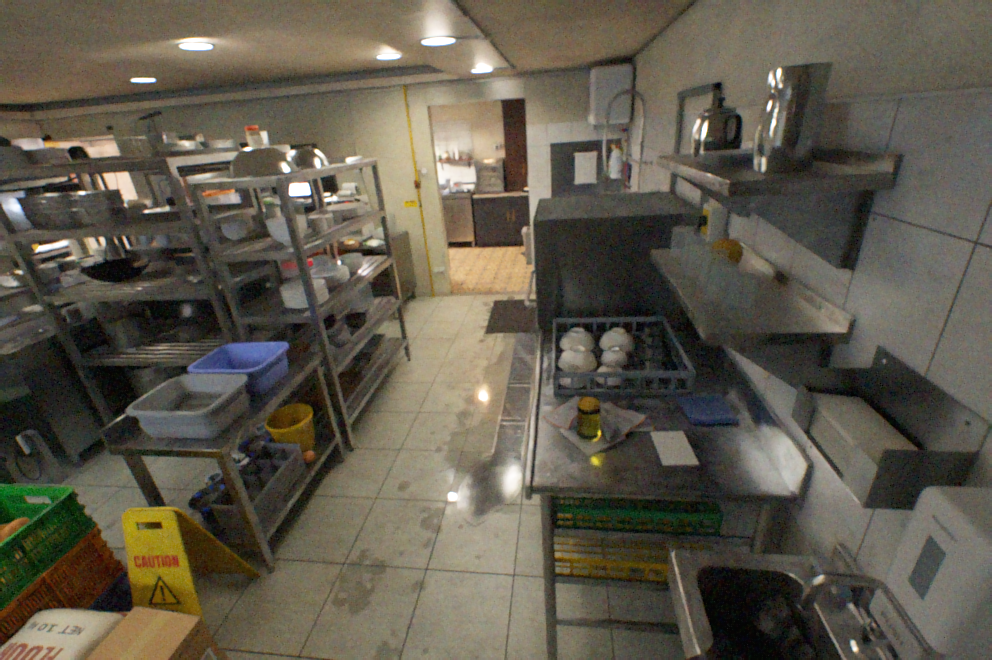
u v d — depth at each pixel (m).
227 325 2.485
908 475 0.680
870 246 0.873
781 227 0.924
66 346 2.688
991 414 0.630
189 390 1.998
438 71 4.303
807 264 1.098
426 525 2.232
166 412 1.711
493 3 1.746
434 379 3.547
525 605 1.825
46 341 2.639
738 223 1.525
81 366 2.755
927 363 0.739
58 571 1.584
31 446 2.628
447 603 1.856
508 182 7.041
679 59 2.263
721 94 1.677
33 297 3.766
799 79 0.816
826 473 1.029
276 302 2.656
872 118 0.863
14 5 1.362
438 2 1.675
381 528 2.235
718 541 1.298
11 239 2.412
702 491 1.159
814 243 0.929
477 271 6.146
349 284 2.881
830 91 1.000
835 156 0.961
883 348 0.841
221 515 2.012
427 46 2.514
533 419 1.492
